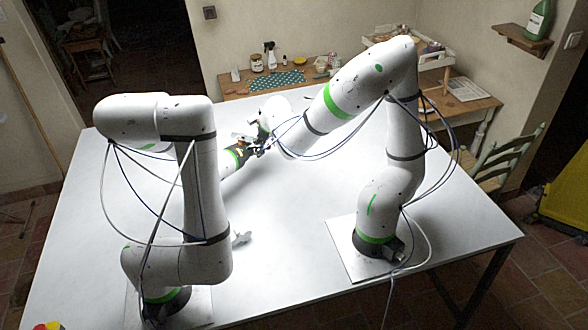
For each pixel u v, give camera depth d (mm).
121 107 815
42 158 2659
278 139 1189
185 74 4374
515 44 1966
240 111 1940
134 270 936
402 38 968
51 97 2403
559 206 2203
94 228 1361
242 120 1872
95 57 4980
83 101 4021
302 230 1300
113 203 1459
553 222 2256
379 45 920
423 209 1342
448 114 2091
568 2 1632
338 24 2686
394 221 1093
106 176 1592
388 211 1051
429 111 2093
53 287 1171
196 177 843
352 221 1307
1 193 2736
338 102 916
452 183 1436
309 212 1364
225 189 1485
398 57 900
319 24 2643
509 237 1221
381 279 1133
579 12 1646
